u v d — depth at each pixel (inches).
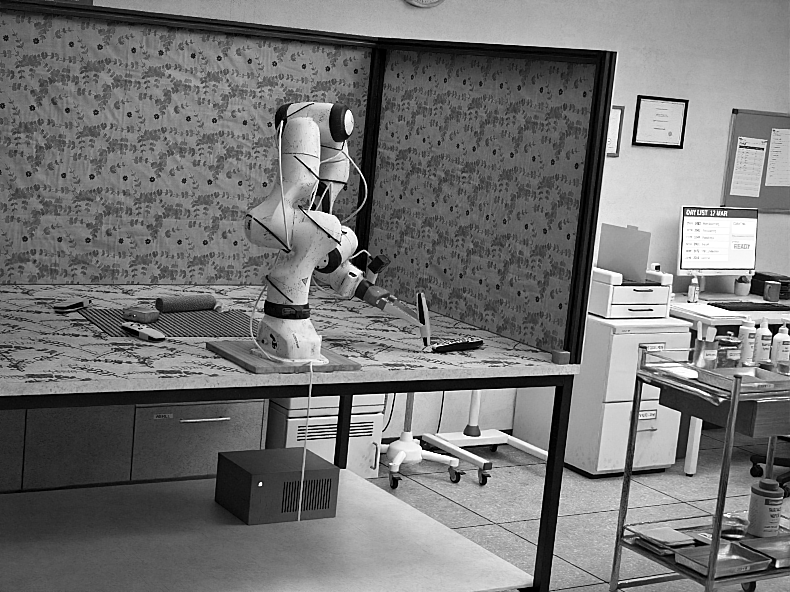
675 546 180.45
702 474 259.87
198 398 139.44
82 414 197.21
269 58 192.48
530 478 246.26
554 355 162.67
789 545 187.06
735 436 292.12
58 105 178.60
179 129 187.59
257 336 149.06
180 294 184.52
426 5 238.79
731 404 165.35
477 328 180.61
